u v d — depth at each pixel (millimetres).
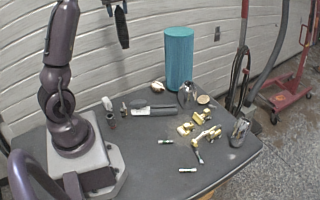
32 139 709
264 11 1463
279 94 1501
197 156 645
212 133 668
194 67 1352
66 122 412
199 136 659
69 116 410
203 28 1203
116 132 751
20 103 785
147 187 570
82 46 853
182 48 771
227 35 1362
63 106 369
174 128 761
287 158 1159
